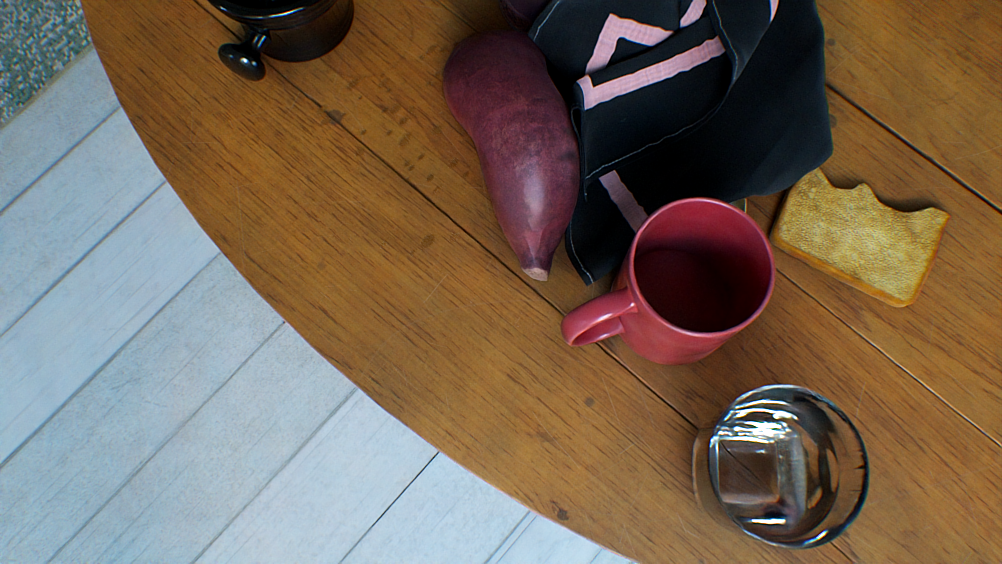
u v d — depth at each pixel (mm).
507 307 568
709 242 541
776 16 621
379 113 607
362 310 568
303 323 566
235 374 1303
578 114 578
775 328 564
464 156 598
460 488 1256
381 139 602
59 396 1294
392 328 565
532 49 567
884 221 571
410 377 556
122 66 619
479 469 540
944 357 558
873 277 562
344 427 1281
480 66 538
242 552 1232
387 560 1228
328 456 1269
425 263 577
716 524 530
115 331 1322
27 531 1240
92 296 1338
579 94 553
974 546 526
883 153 597
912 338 561
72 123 1420
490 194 547
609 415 549
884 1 630
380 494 1254
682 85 596
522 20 602
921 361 557
